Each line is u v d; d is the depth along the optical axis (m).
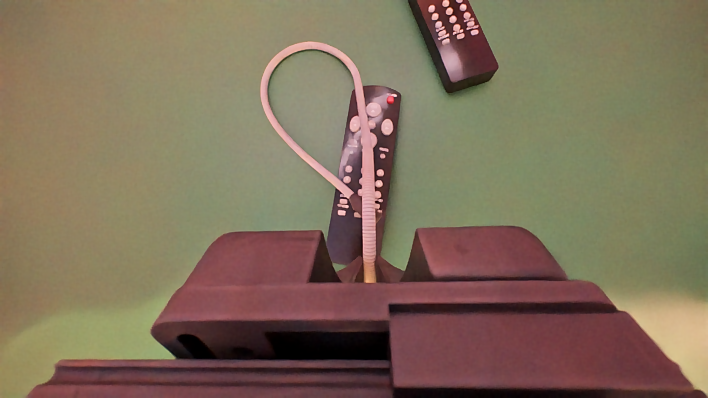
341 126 0.268
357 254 0.219
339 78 0.280
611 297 0.216
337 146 0.264
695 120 0.237
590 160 0.239
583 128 0.245
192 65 0.301
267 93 0.284
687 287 0.212
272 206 0.258
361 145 0.237
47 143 0.298
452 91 0.259
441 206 0.243
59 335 0.252
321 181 0.259
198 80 0.296
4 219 0.283
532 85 0.258
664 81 0.247
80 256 0.267
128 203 0.273
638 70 0.251
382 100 0.245
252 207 0.260
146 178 0.277
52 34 0.330
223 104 0.286
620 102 0.247
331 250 0.223
